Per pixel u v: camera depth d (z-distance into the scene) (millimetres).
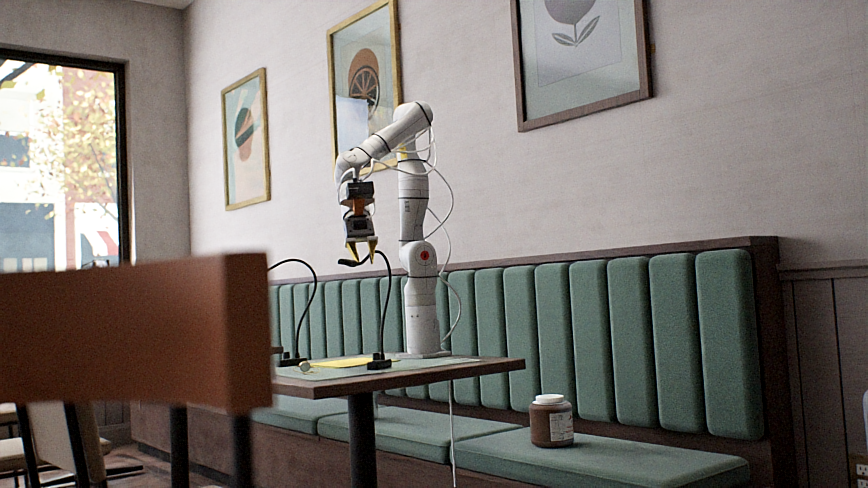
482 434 2642
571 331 2653
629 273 2442
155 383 497
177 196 5779
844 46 2131
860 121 2099
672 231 2558
